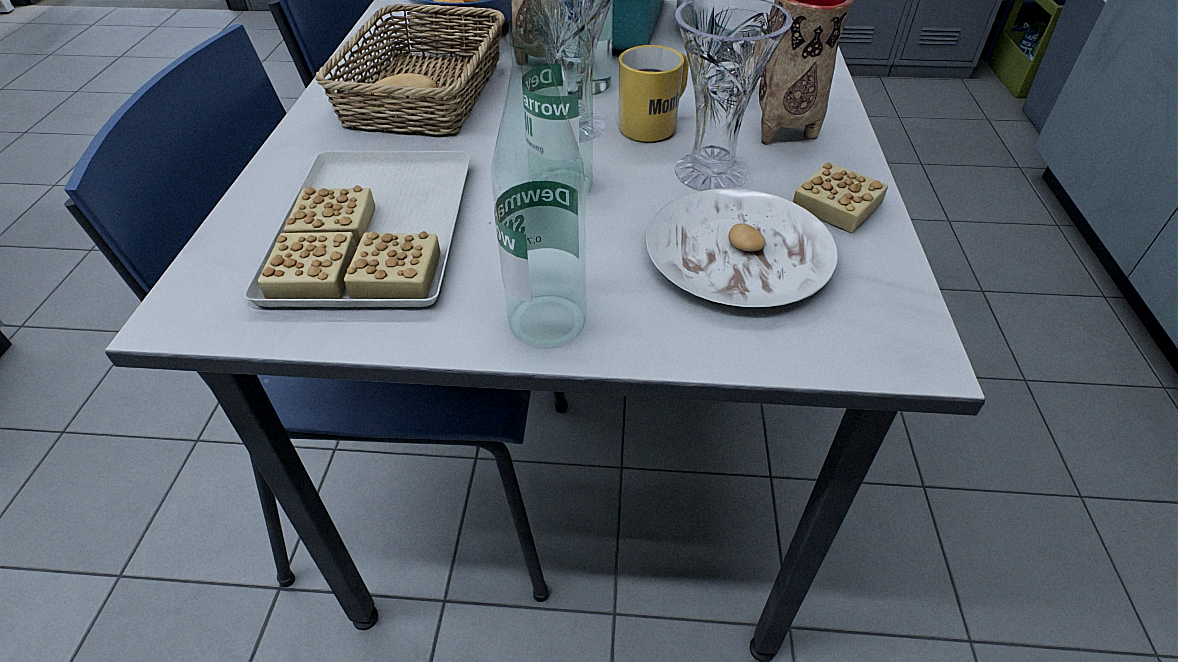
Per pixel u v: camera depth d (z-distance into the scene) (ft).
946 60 8.450
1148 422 4.900
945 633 3.891
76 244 6.431
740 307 2.248
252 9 10.346
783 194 2.691
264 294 2.250
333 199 2.523
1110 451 4.732
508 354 2.112
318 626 3.949
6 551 4.288
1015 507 4.440
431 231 2.530
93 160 2.372
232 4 10.275
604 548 4.267
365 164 2.839
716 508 4.453
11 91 8.589
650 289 2.313
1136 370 5.240
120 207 2.461
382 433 3.087
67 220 6.695
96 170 2.376
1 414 5.040
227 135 3.142
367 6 4.534
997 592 4.053
